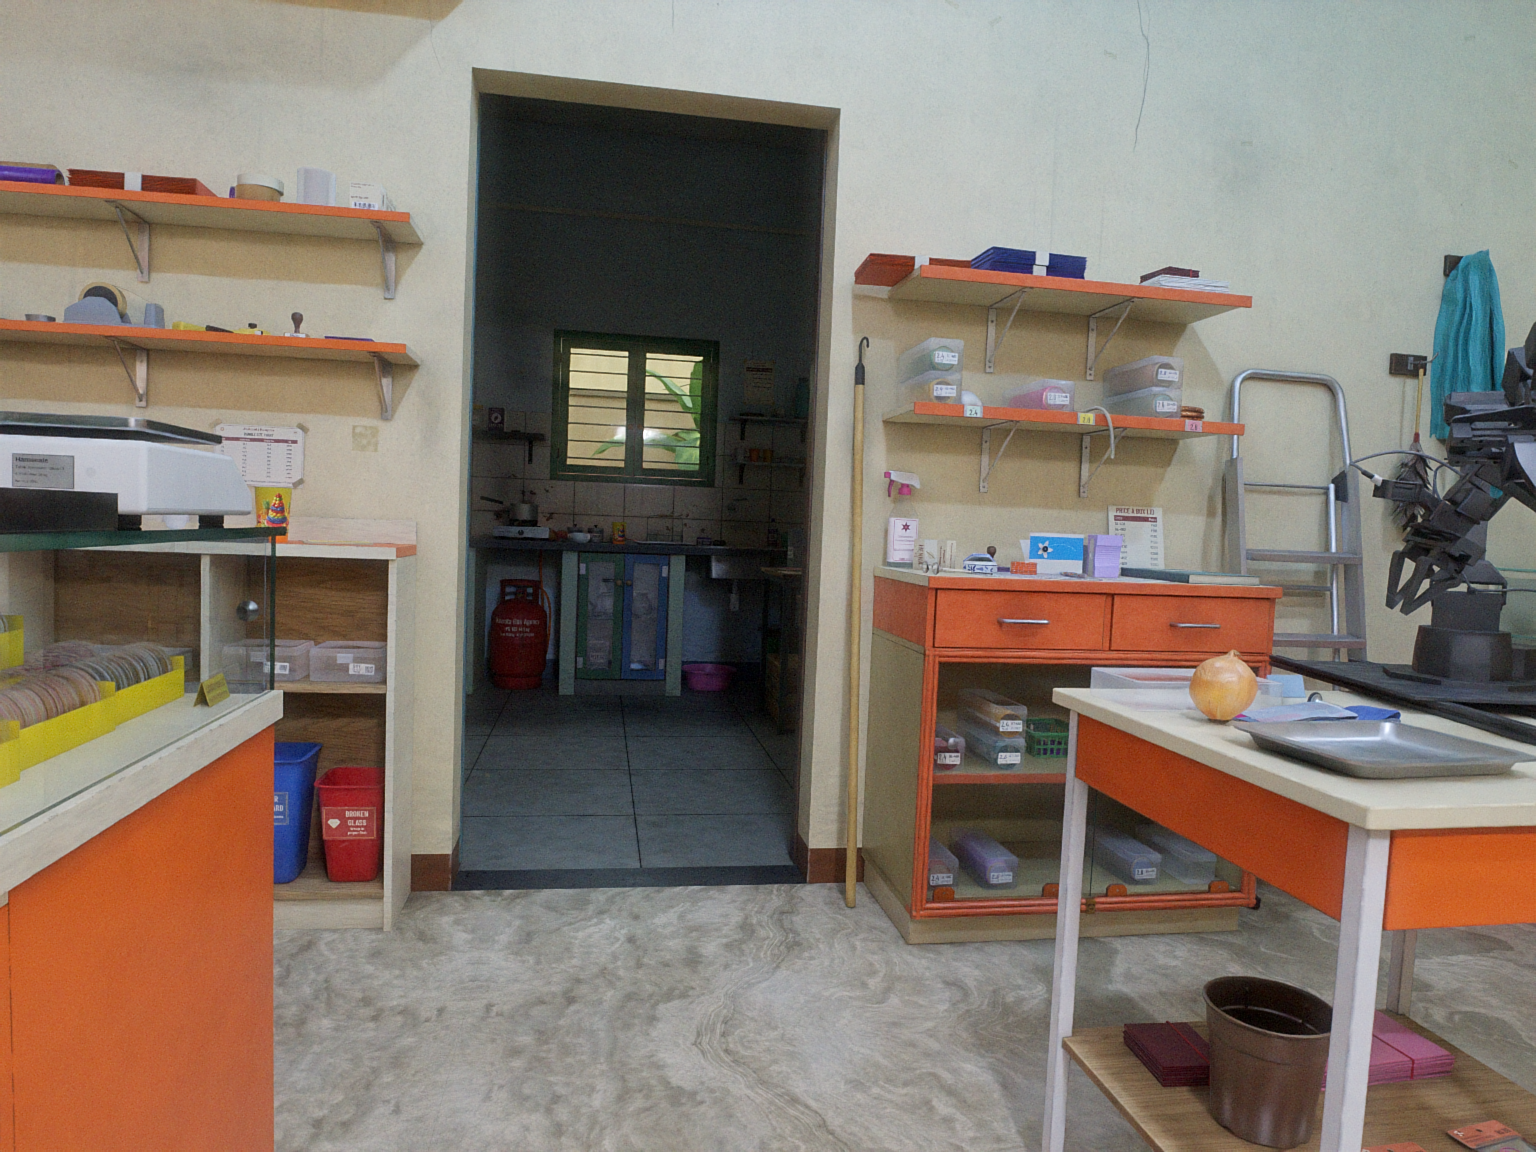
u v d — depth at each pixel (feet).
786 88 8.396
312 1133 4.988
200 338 7.134
